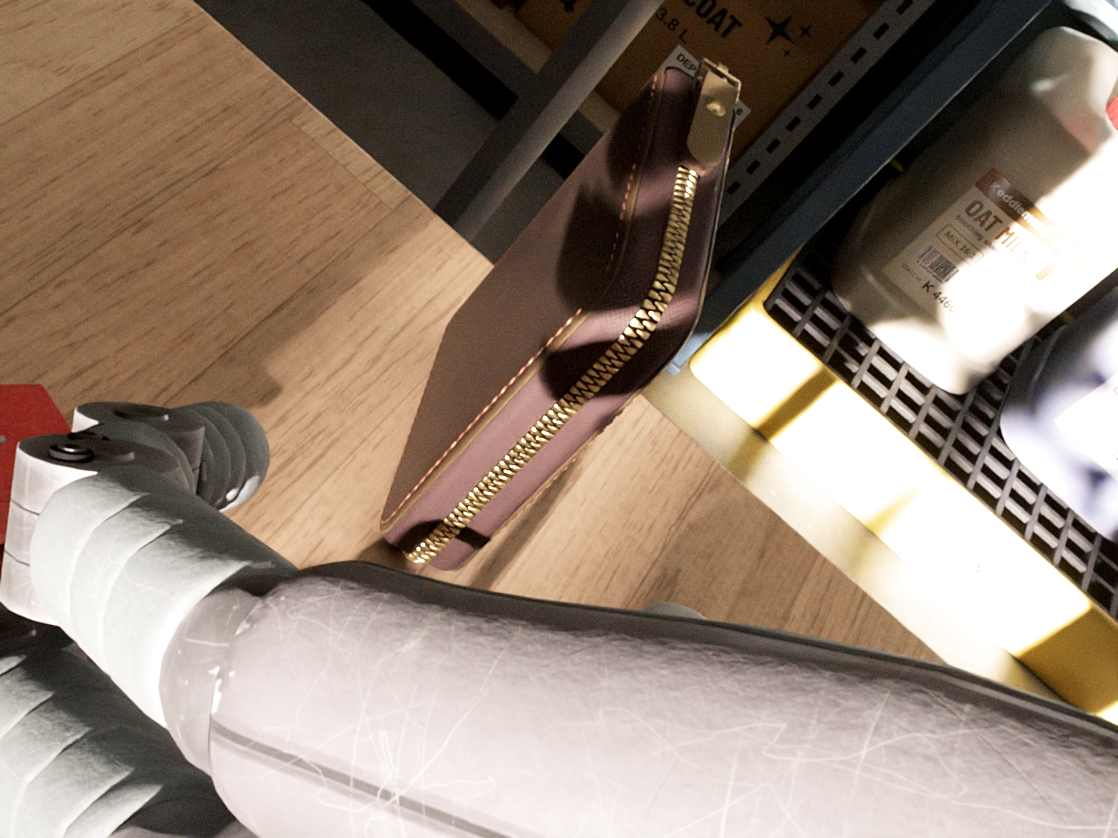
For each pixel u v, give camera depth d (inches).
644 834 3.70
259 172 20.12
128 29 20.32
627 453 20.81
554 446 16.00
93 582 5.02
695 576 20.19
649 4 37.27
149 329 17.80
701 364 79.86
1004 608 79.97
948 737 3.63
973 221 76.35
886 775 3.58
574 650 4.01
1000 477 81.14
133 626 4.75
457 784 3.91
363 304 19.79
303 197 20.29
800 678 3.83
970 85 91.08
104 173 18.74
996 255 76.84
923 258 78.31
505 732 3.90
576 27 38.30
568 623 4.12
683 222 15.55
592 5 37.86
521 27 82.25
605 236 15.56
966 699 3.74
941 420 80.84
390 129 78.72
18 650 6.12
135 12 20.57
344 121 77.23
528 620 4.15
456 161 80.04
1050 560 78.63
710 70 17.11
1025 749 3.60
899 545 80.55
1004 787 3.52
